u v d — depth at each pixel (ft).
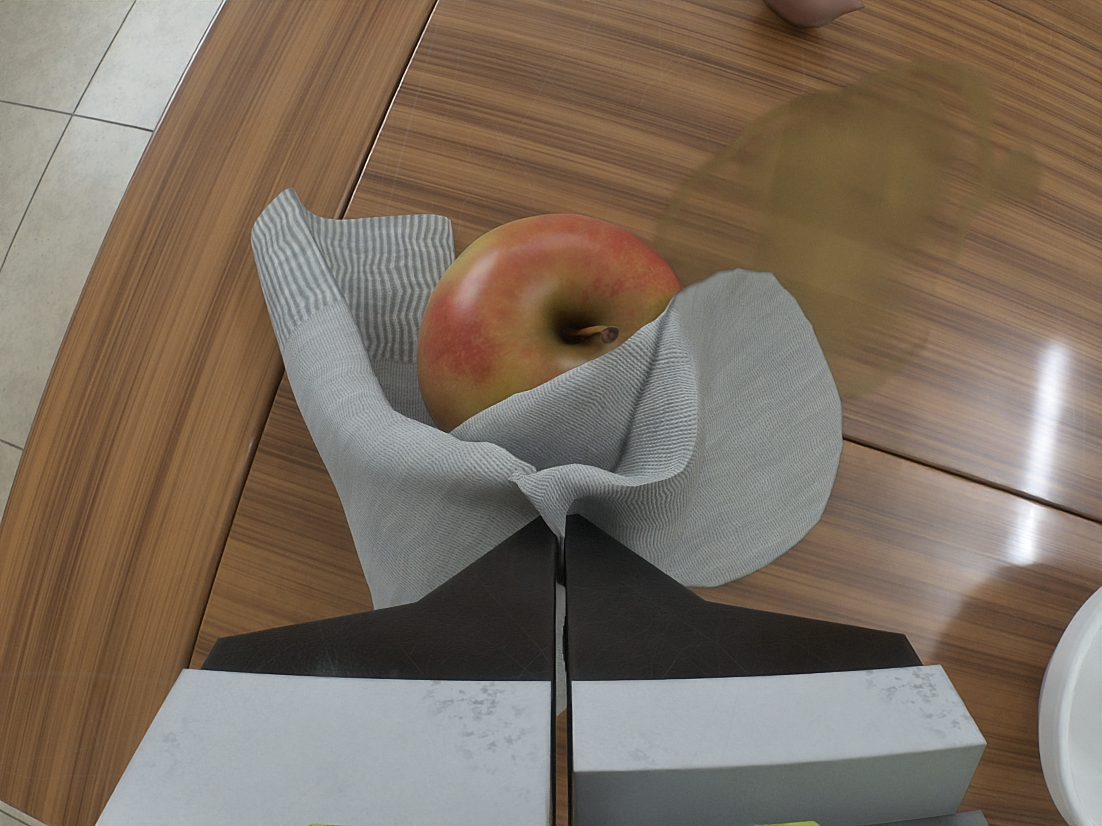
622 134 0.681
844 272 0.664
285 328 0.557
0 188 3.231
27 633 0.589
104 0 3.422
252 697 0.219
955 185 0.686
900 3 0.721
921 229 0.677
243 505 0.615
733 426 0.627
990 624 0.619
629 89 0.689
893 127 0.692
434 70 0.686
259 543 0.610
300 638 0.260
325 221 0.639
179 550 0.607
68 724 0.578
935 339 0.659
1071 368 0.660
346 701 0.220
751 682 0.226
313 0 0.697
